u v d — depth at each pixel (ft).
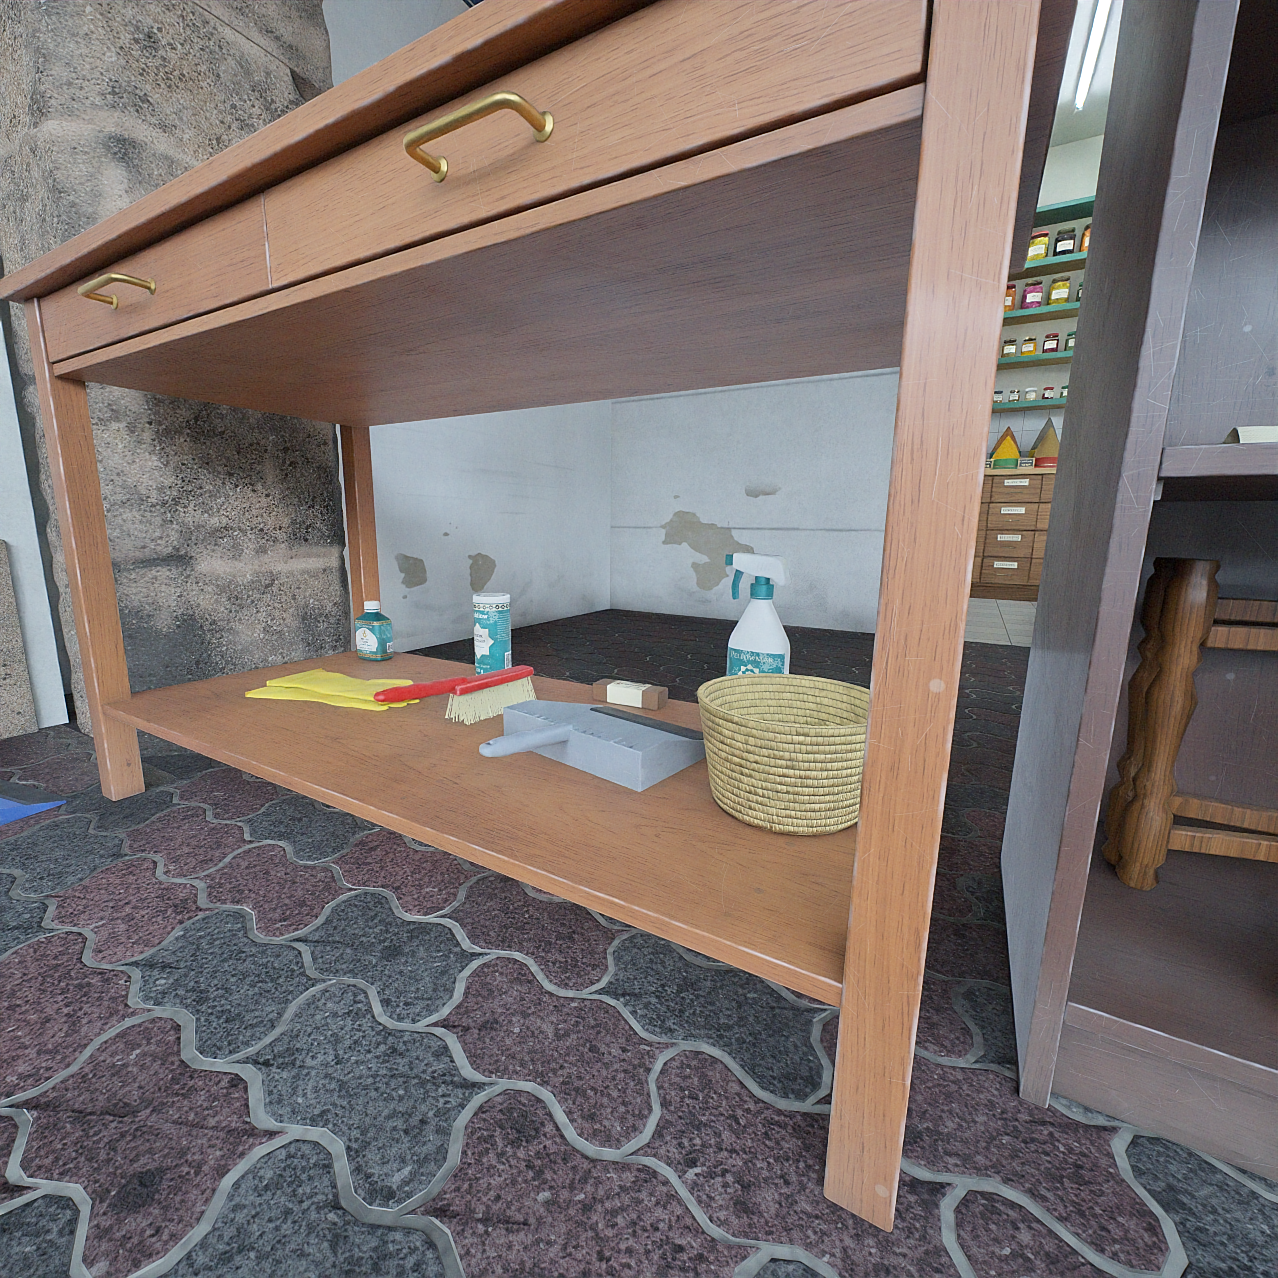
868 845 1.177
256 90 3.810
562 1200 1.344
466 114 1.262
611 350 2.293
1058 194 13.162
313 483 4.403
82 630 3.061
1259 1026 1.445
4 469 4.026
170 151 3.471
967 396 0.980
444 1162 1.425
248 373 2.725
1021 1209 1.339
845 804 1.846
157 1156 1.427
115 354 2.486
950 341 0.980
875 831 1.165
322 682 3.418
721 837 1.865
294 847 2.789
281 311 1.919
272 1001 1.892
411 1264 1.224
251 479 4.027
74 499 2.939
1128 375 1.328
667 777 2.307
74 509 2.942
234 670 4.052
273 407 3.523
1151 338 1.238
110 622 3.114
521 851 1.769
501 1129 1.500
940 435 1.008
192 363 2.566
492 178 1.398
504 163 1.375
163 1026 1.798
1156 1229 1.304
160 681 3.775
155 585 3.674
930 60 0.939
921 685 1.083
